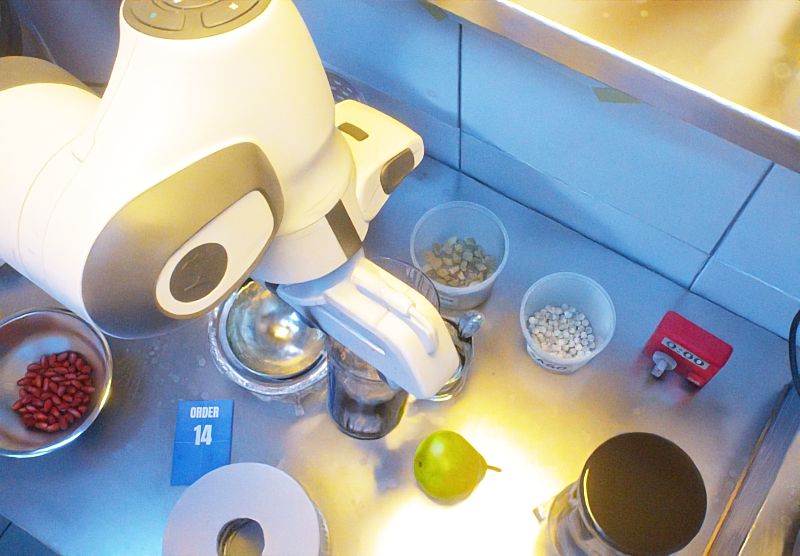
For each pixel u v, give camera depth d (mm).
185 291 421
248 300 992
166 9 404
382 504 957
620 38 397
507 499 952
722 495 942
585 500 621
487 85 910
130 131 400
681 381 988
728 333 1005
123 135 400
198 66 397
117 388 1021
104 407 1014
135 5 410
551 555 929
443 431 931
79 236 394
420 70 958
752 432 964
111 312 409
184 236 401
